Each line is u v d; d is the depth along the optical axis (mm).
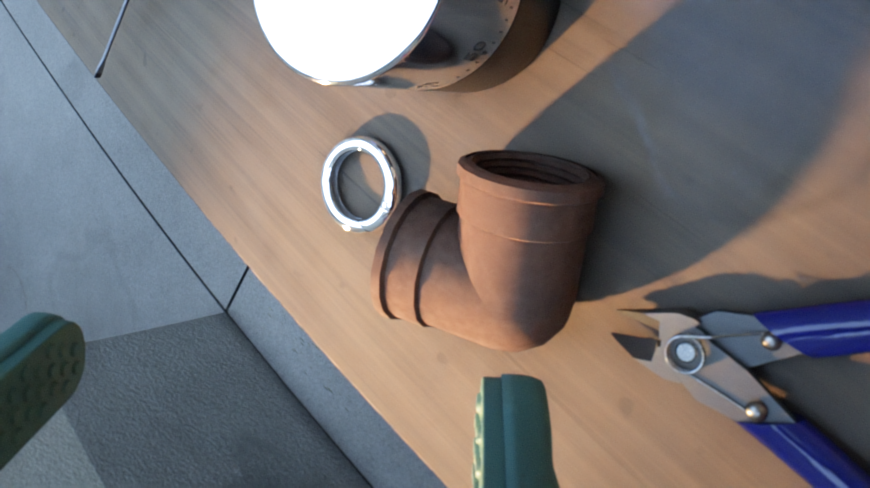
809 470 143
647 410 177
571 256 178
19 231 2137
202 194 314
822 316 147
